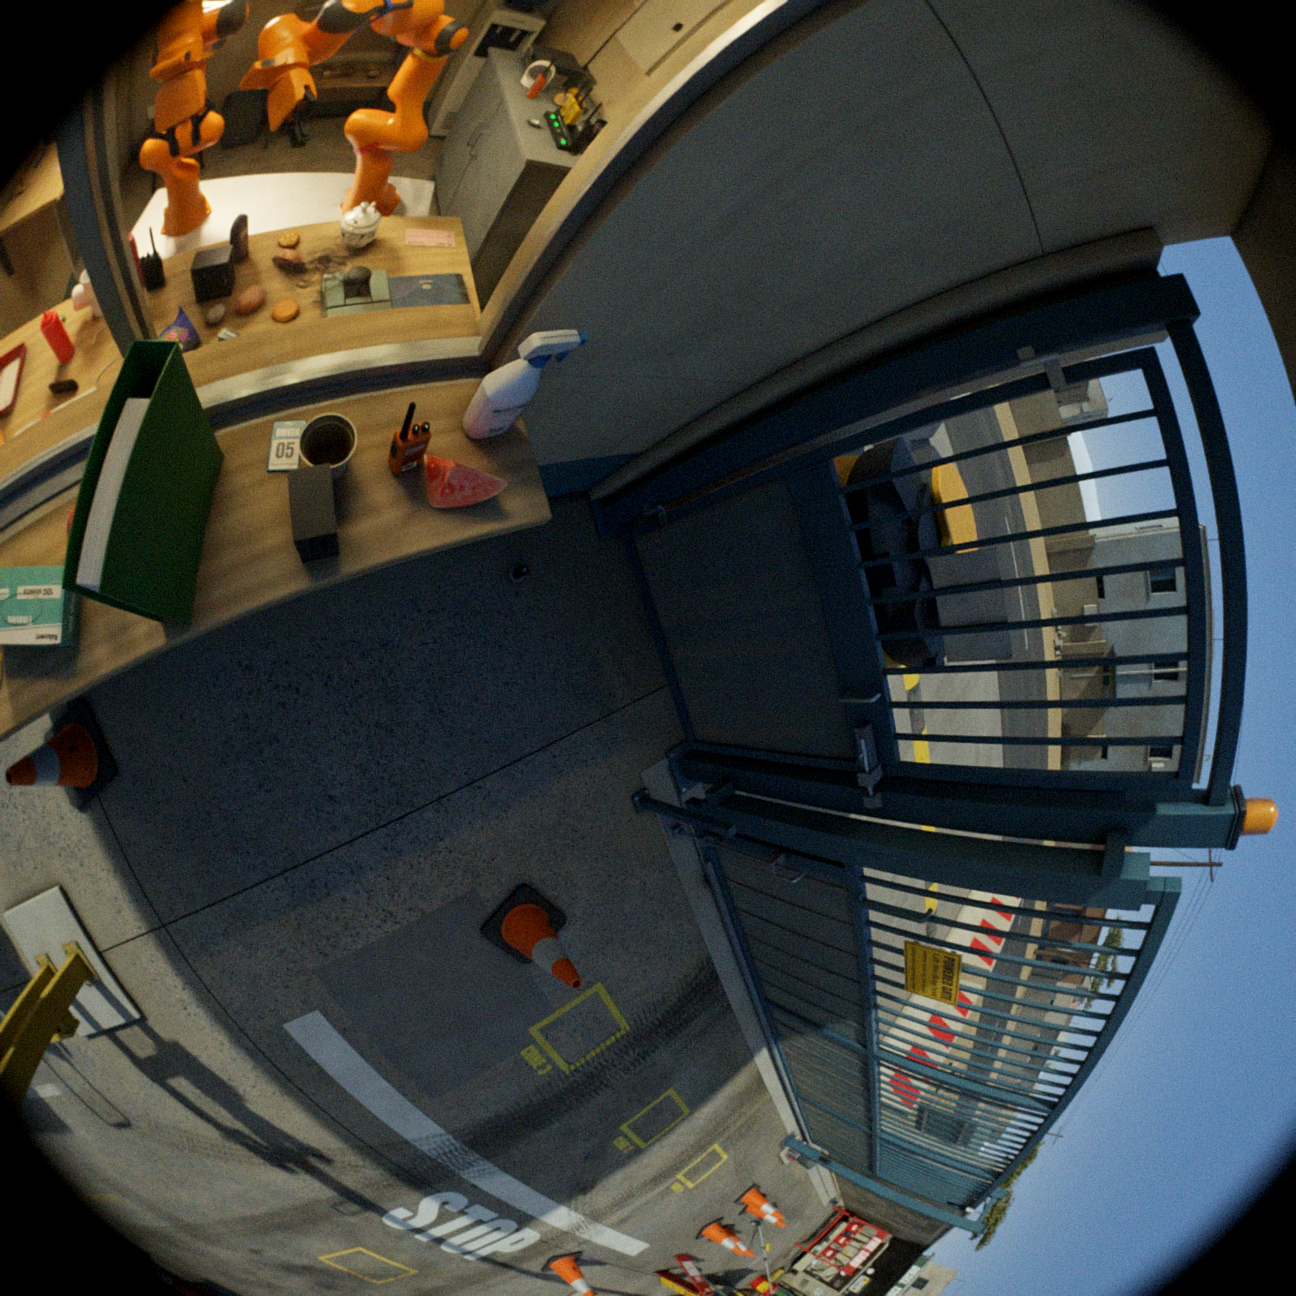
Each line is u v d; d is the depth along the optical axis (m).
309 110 0.232
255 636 1.181
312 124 0.899
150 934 0.720
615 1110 1.829
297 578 0.557
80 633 0.300
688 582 1.876
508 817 1.727
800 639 1.549
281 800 1.192
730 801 1.931
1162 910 0.611
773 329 0.877
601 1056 1.836
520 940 1.537
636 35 0.684
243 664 1.147
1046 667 0.936
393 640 1.505
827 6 0.115
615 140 0.322
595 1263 1.420
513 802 1.746
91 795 0.661
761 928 2.107
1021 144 0.241
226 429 0.462
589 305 0.620
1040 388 0.722
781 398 1.273
